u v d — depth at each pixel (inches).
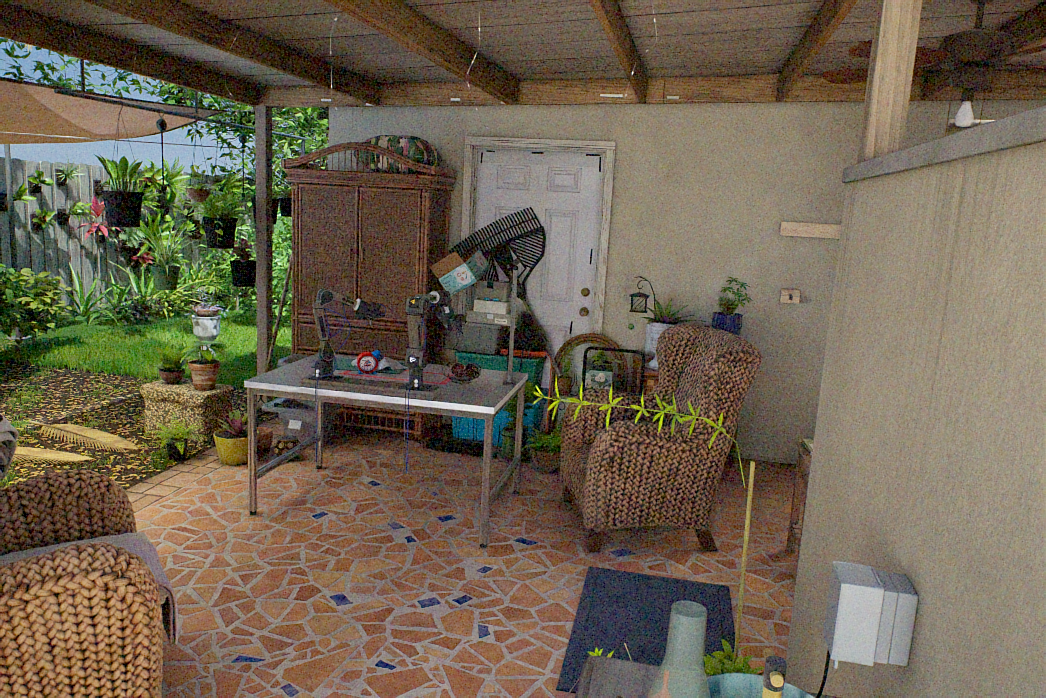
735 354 146.71
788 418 212.00
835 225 200.71
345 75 198.89
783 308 207.61
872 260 68.15
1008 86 186.56
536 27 147.89
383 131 223.70
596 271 217.37
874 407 62.66
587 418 172.38
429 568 141.78
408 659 113.52
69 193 374.13
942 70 176.40
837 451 75.29
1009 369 37.50
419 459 201.08
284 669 109.43
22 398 236.76
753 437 214.90
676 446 148.00
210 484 176.40
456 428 216.27
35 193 354.98
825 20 122.95
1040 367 34.27
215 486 175.24
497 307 208.78
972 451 41.19
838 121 197.29
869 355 65.98
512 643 119.03
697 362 169.01
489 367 211.36
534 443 197.36
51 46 155.72
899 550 52.38
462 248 222.95
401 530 157.49
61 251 372.68
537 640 120.32
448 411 148.39
